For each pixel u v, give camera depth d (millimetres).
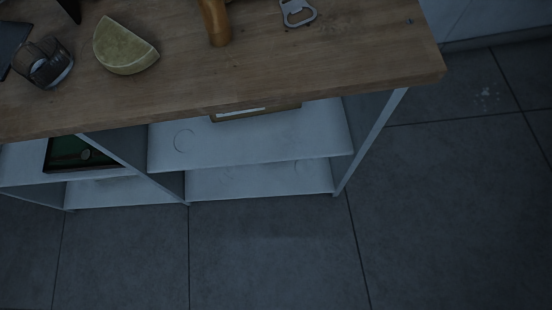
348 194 1129
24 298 1351
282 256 1116
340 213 1114
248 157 811
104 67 546
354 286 1019
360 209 1099
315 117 799
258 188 1140
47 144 1008
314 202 1153
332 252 1074
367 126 617
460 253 971
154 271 1230
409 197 1069
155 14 559
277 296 1073
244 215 1210
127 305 1211
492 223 976
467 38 1150
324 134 776
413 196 1067
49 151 1006
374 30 420
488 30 1112
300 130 798
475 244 968
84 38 592
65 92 551
